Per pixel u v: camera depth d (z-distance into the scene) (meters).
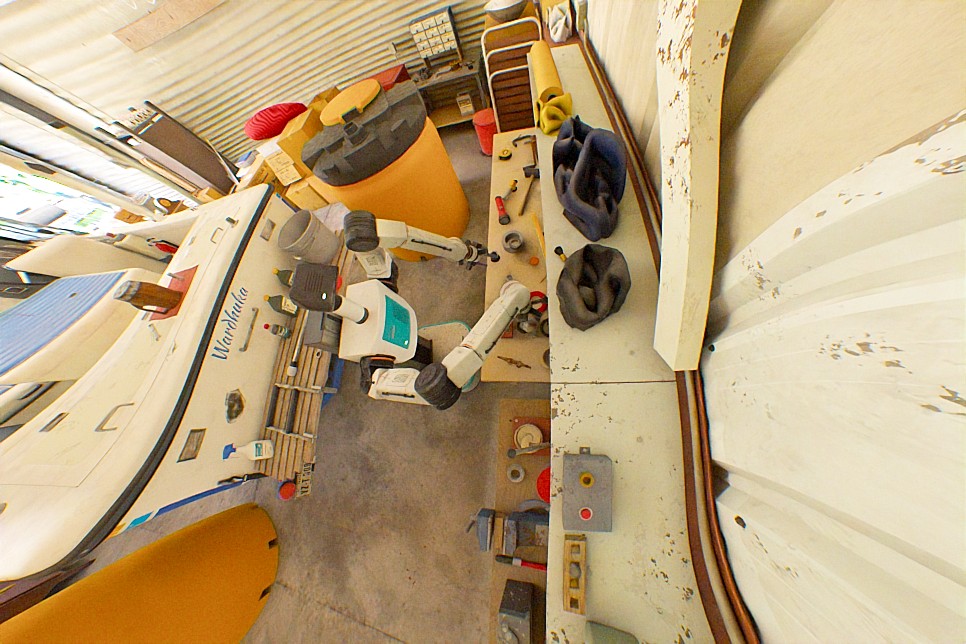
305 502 1.813
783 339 0.261
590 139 0.615
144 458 0.846
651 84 0.549
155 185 4.125
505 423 0.867
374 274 0.977
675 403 0.505
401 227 0.784
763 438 0.287
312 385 1.255
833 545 0.246
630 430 0.512
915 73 0.187
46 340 1.243
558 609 0.412
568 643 0.390
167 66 2.472
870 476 0.200
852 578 0.229
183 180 3.247
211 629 1.355
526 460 0.805
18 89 3.123
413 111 1.424
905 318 0.178
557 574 0.438
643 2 0.527
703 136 0.319
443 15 1.916
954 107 0.174
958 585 0.202
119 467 0.812
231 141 3.274
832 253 0.226
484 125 2.324
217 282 1.130
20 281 1.956
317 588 1.532
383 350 0.922
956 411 0.169
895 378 0.185
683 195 0.372
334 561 1.579
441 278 2.257
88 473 0.826
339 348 0.898
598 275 0.625
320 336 0.850
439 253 0.947
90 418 0.935
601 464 0.458
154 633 1.229
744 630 0.330
